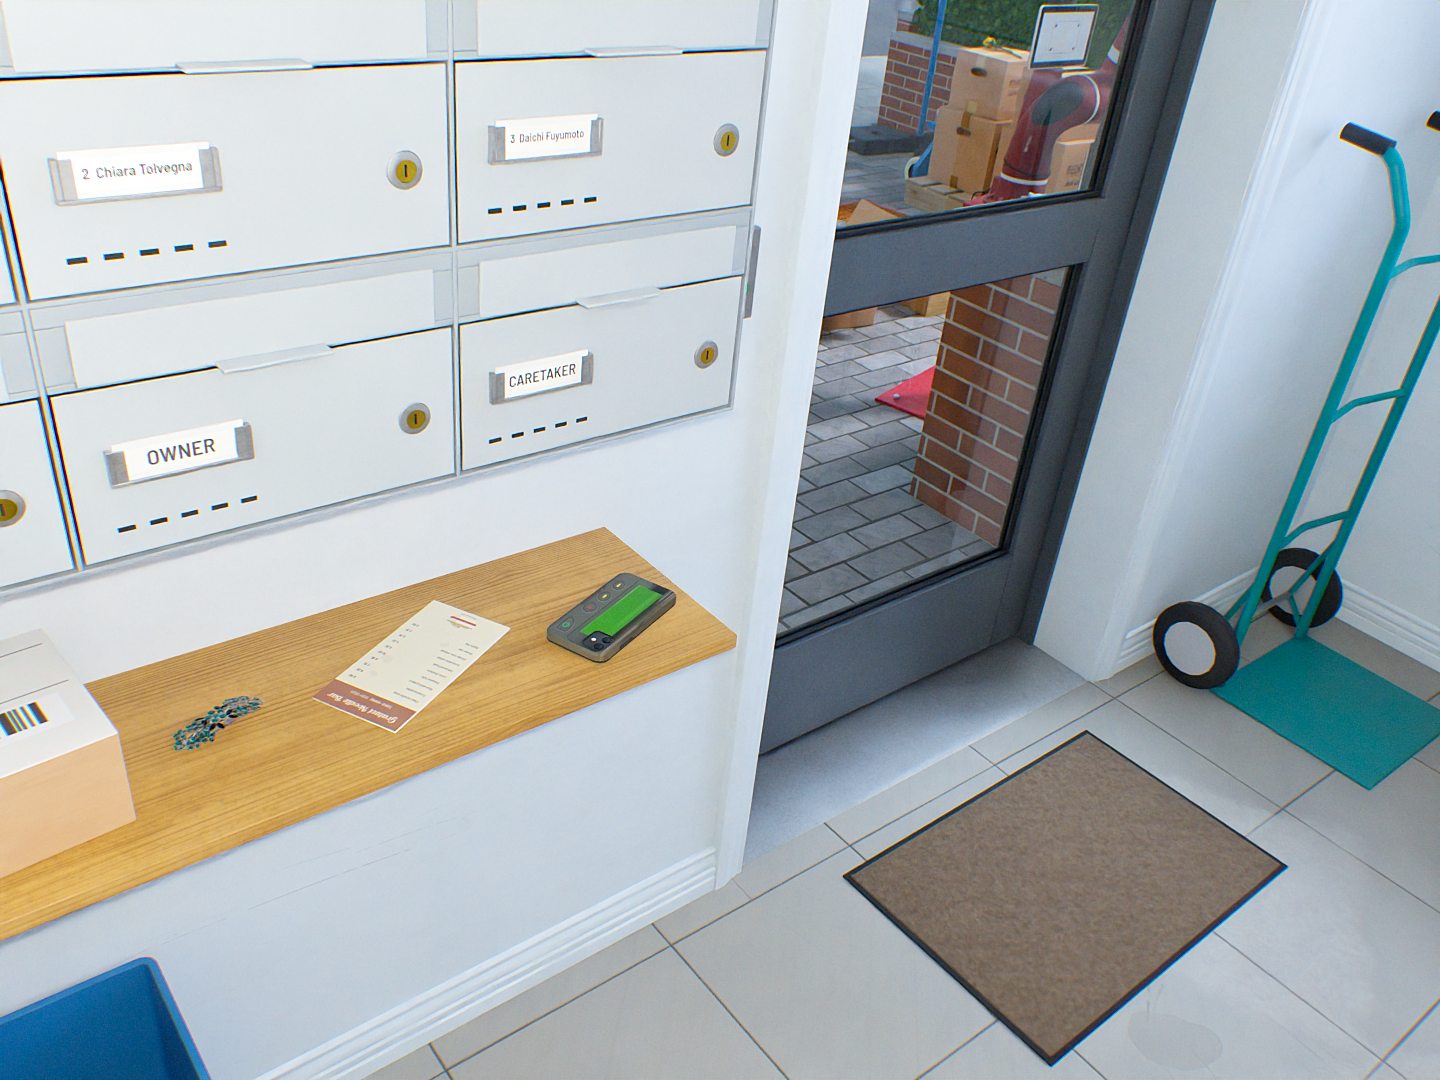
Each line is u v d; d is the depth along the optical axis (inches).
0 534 32.31
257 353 34.28
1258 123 81.81
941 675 104.66
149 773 42.92
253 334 33.94
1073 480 101.09
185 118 30.38
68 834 39.36
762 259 58.48
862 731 97.26
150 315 31.95
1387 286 106.71
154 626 47.41
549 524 57.88
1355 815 94.46
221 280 32.83
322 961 62.18
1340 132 88.39
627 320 42.26
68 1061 53.54
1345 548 117.20
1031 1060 72.84
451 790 62.24
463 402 39.58
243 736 44.98
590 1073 69.34
